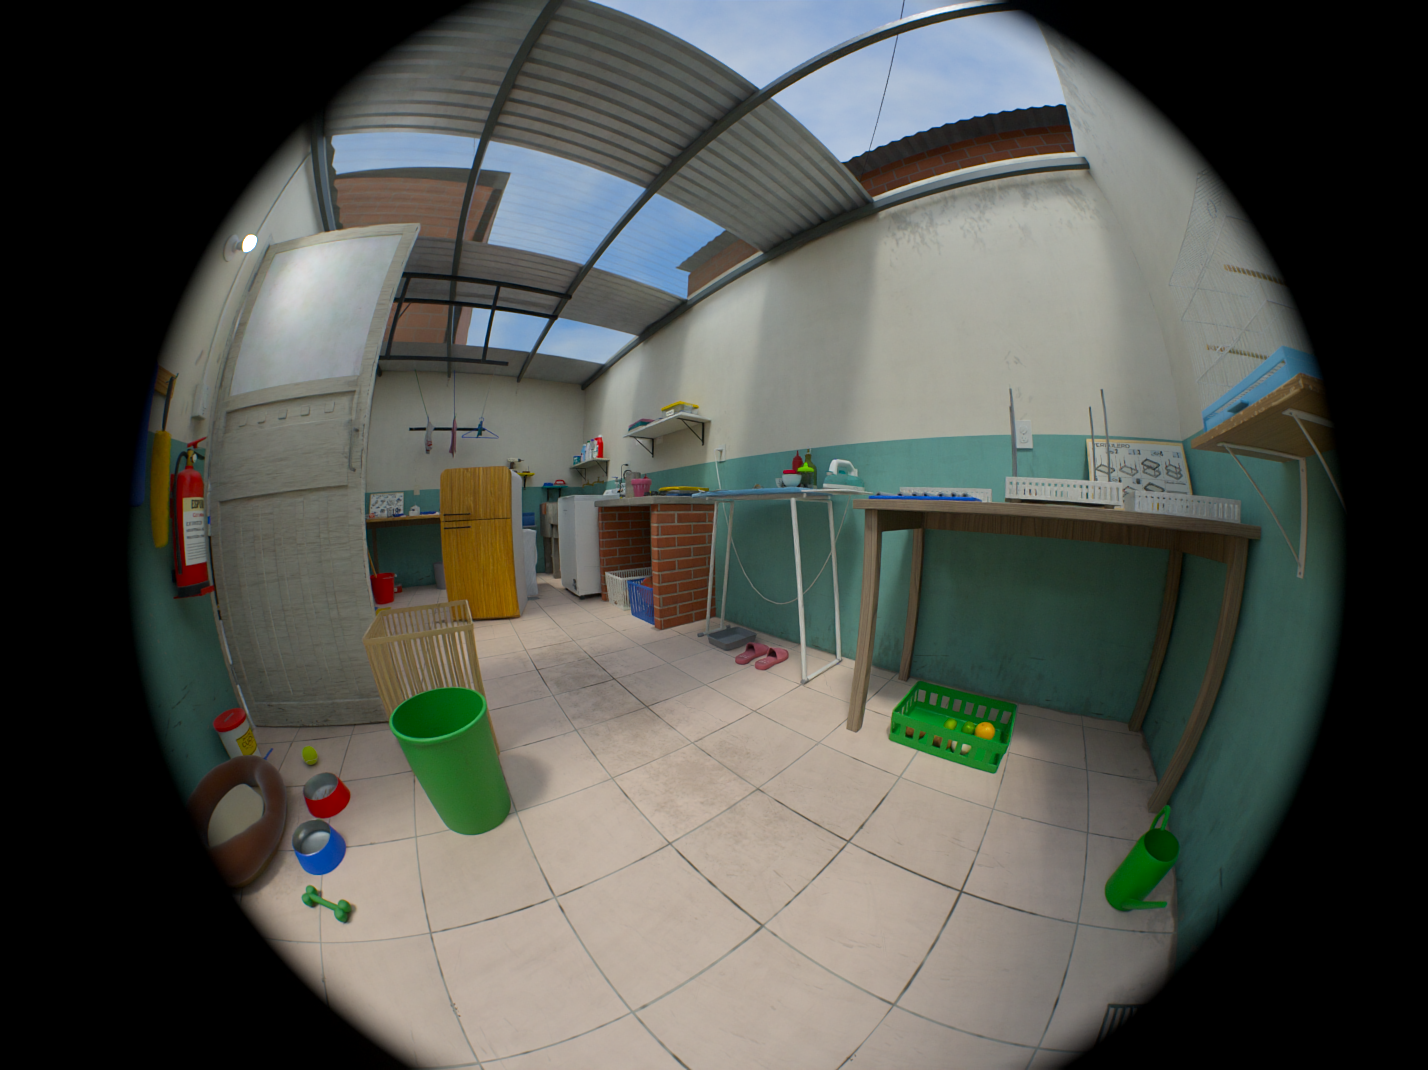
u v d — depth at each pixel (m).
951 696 1.099
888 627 1.564
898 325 1.352
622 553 2.912
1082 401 0.840
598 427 3.878
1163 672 0.607
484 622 2.088
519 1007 0.161
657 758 0.966
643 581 2.536
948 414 1.266
